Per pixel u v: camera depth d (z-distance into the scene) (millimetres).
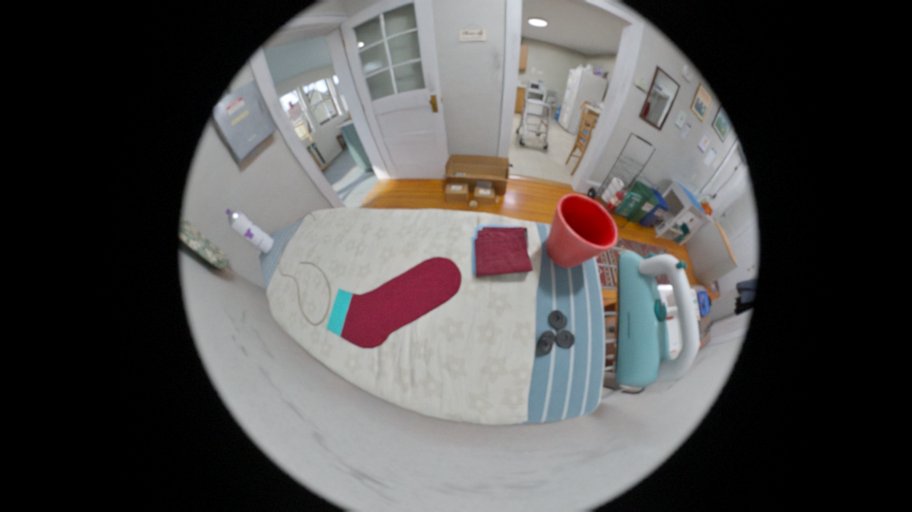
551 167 1964
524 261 239
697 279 852
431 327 214
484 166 1625
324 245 299
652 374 89
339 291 239
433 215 320
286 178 582
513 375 174
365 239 301
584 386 150
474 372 180
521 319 215
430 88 908
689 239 1102
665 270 133
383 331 207
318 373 186
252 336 112
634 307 173
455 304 232
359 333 203
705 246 728
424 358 191
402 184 1831
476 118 1232
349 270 264
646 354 114
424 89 918
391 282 249
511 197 1622
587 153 1305
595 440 85
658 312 129
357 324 210
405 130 1296
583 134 1431
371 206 1652
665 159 807
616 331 191
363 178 2026
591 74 1486
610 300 1007
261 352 102
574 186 1674
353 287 246
